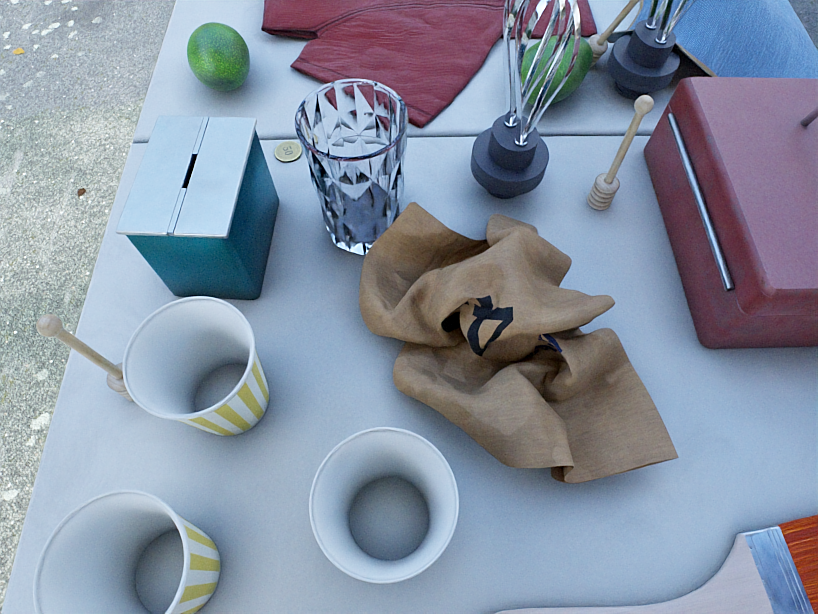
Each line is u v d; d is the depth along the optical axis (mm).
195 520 336
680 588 318
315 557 327
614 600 316
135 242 341
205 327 337
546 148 428
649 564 325
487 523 336
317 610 313
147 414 368
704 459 354
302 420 366
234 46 469
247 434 362
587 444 346
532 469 351
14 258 1295
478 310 347
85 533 271
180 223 332
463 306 358
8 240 1320
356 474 315
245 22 563
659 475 349
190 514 338
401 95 505
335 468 282
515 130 409
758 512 338
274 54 539
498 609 314
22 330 1205
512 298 320
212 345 355
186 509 339
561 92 472
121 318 402
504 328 323
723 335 367
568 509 340
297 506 340
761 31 503
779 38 511
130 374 295
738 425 364
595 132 493
